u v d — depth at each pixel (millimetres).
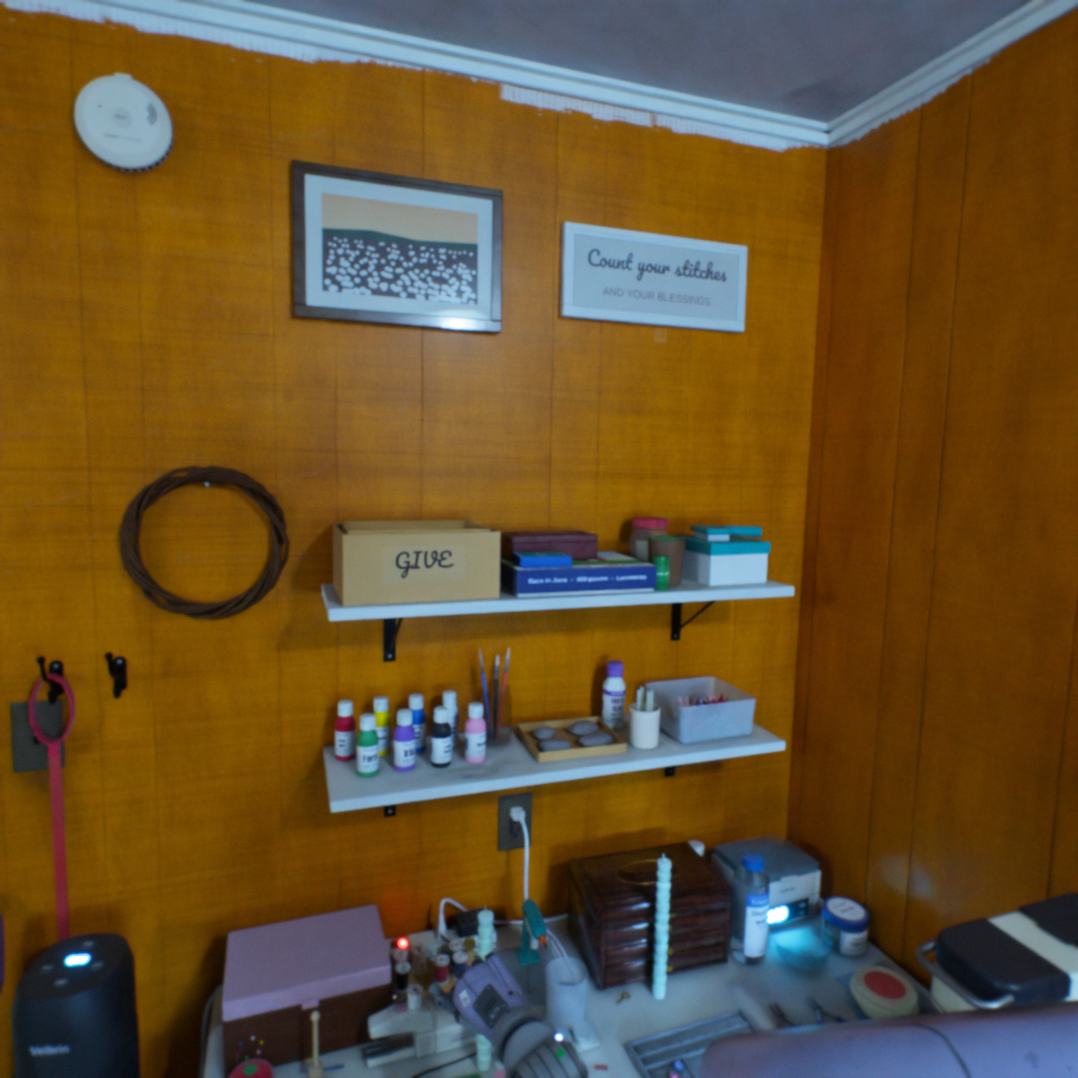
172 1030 1270
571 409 1393
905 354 1338
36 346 1098
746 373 1514
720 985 1292
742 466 1534
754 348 1513
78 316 1112
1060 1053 147
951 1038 156
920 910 1325
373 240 1224
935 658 1286
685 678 1543
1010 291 1144
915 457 1320
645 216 1401
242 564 1227
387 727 1267
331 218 1199
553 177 1333
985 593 1192
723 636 1563
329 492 1262
